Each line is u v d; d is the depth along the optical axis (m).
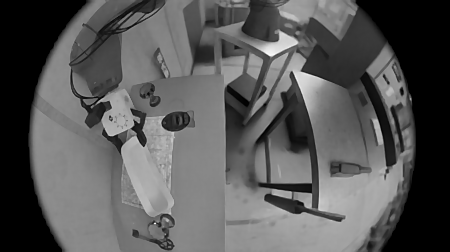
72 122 0.149
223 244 0.261
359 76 0.308
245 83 1.085
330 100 0.399
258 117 1.339
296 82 0.423
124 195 0.286
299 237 0.942
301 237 0.939
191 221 0.280
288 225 1.001
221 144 0.340
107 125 0.227
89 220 0.156
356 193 1.023
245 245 0.954
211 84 0.398
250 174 1.169
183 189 0.305
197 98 0.382
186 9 0.801
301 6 1.205
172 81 0.406
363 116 0.390
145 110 0.372
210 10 1.778
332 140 0.345
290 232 0.973
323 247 0.837
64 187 0.100
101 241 0.163
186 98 0.382
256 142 1.250
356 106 0.407
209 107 0.372
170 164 0.318
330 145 0.340
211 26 2.028
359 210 0.918
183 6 0.708
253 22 0.445
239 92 1.053
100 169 0.266
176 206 0.291
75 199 0.130
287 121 1.313
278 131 1.295
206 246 0.258
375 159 0.314
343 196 0.283
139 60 0.429
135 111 0.254
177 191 0.303
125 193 0.288
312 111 0.376
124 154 0.293
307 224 0.985
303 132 1.087
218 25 1.255
